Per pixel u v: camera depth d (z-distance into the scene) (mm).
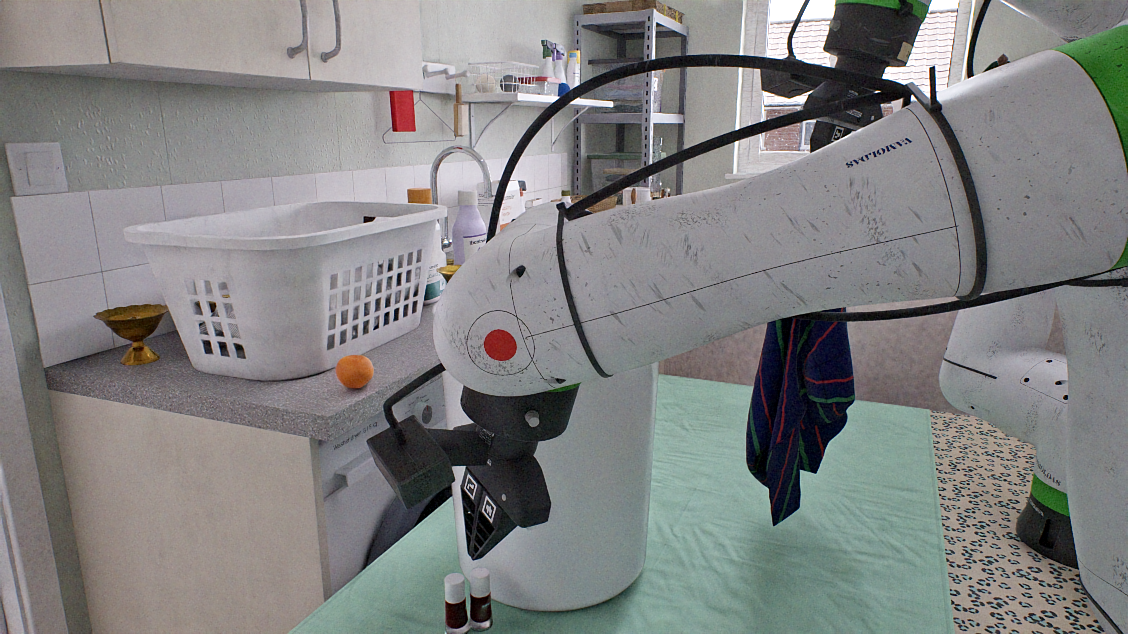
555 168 3316
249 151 1700
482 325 448
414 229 1447
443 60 2407
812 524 1094
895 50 868
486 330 447
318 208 1661
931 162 379
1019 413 1041
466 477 711
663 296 423
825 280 410
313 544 1160
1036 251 376
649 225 432
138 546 1335
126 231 1199
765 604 912
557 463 829
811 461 1084
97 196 1375
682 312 426
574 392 635
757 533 1070
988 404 1095
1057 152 357
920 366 1664
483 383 464
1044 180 360
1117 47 366
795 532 1072
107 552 1375
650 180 3370
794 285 415
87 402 1295
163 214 1504
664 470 1266
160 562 1321
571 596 882
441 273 1690
